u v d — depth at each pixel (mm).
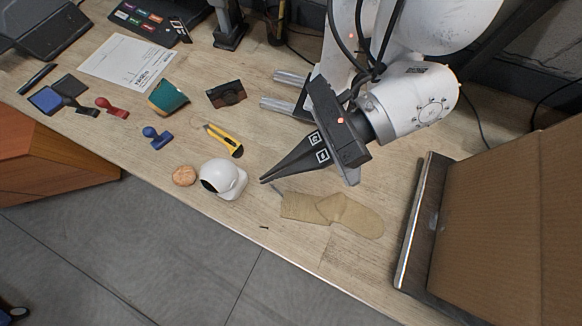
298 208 493
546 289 213
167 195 1397
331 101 215
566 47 491
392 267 446
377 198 505
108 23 758
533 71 552
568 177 233
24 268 1224
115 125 586
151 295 1171
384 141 239
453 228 373
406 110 214
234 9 672
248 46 712
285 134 575
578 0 421
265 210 493
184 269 1223
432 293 358
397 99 215
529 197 268
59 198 1388
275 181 522
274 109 594
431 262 392
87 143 563
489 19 155
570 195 224
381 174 529
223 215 489
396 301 422
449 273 340
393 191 512
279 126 585
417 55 252
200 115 600
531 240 245
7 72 663
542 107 613
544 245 230
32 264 1232
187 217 1341
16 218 1336
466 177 397
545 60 531
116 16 744
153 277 1207
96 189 1413
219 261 1240
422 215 430
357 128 243
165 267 1227
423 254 401
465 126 586
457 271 326
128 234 1299
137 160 544
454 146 561
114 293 1175
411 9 169
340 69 419
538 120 595
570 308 189
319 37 730
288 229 476
